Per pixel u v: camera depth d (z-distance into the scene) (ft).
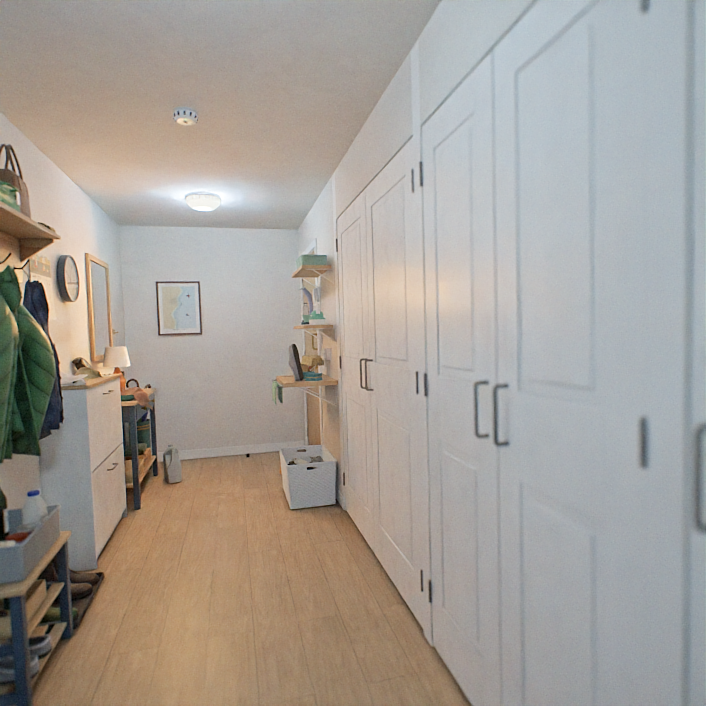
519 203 4.108
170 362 16.127
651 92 2.765
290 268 16.966
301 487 11.460
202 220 15.203
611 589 3.243
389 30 5.810
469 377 5.111
